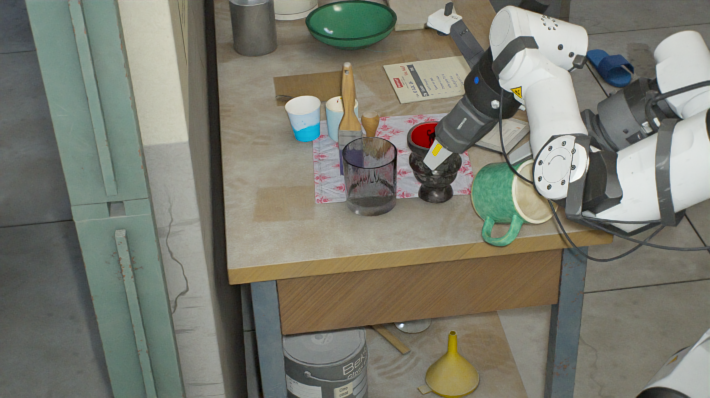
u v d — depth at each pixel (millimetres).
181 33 1426
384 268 1664
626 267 2938
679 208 1218
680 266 2932
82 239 1361
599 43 4022
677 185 1187
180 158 1355
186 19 1565
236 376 2046
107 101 1260
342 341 2092
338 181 1773
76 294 2933
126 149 1298
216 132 2317
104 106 1263
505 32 1446
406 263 1632
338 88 2031
